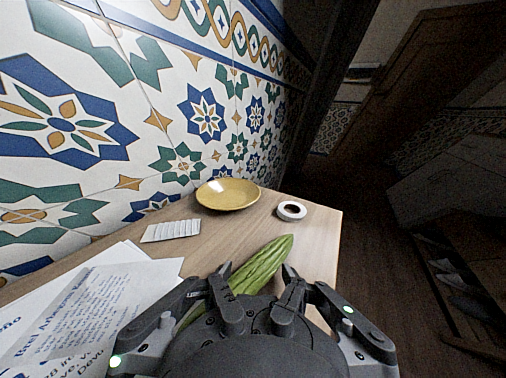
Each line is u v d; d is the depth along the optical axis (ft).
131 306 0.426
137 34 0.439
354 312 0.253
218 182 0.993
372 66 5.555
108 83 0.441
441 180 3.361
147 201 0.769
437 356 1.824
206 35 0.597
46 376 0.313
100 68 0.414
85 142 0.465
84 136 0.456
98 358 0.339
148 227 0.677
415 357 1.802
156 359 0.176
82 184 0.512
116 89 0.461
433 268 2.614
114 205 0.639
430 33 4.595
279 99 1.425
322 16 1.299
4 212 0.403
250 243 0.656
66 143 0.433
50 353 0.340
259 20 0.771
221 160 1.139
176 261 0.556
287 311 0.224
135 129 0.559
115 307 0.421
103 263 0.529
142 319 0.215
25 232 0.456
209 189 0.934
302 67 1.485
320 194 5.143
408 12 4.499
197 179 1.016
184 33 0.533
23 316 0.392
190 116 0.724
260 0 0.702
